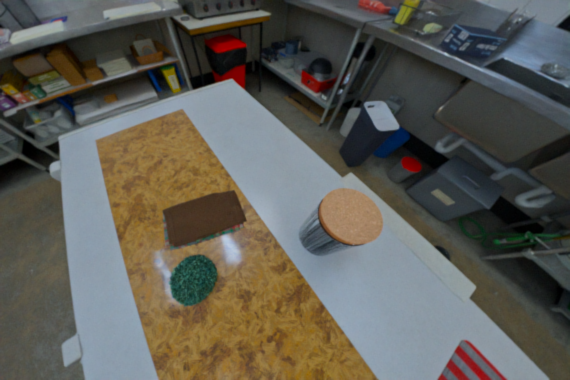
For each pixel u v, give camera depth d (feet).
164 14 3.680
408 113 5.185
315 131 6.049
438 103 4.471
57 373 2.769
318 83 5.342
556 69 2.545
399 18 3.309
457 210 3.938
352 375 0.815
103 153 1.487
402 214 4.513
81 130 1.640
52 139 4.338
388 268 1.071
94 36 4.435
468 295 0.986
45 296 3.343
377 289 1.011
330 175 1.423
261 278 1.024
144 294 0.962
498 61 2.993
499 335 0.900
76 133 1.617
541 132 2.433
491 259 3.771
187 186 1.331
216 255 1.082
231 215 1.188
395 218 1.227
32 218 4.179
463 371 0.821
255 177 1.393
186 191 1.308
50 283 3.467
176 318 0.912
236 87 2.065
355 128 4.509
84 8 3.844
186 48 5.921
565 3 2.344
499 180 4.197
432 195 4.255
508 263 3.931
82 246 1.085
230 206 1.222
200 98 1.933
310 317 0.933
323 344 0.875
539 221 3.710
